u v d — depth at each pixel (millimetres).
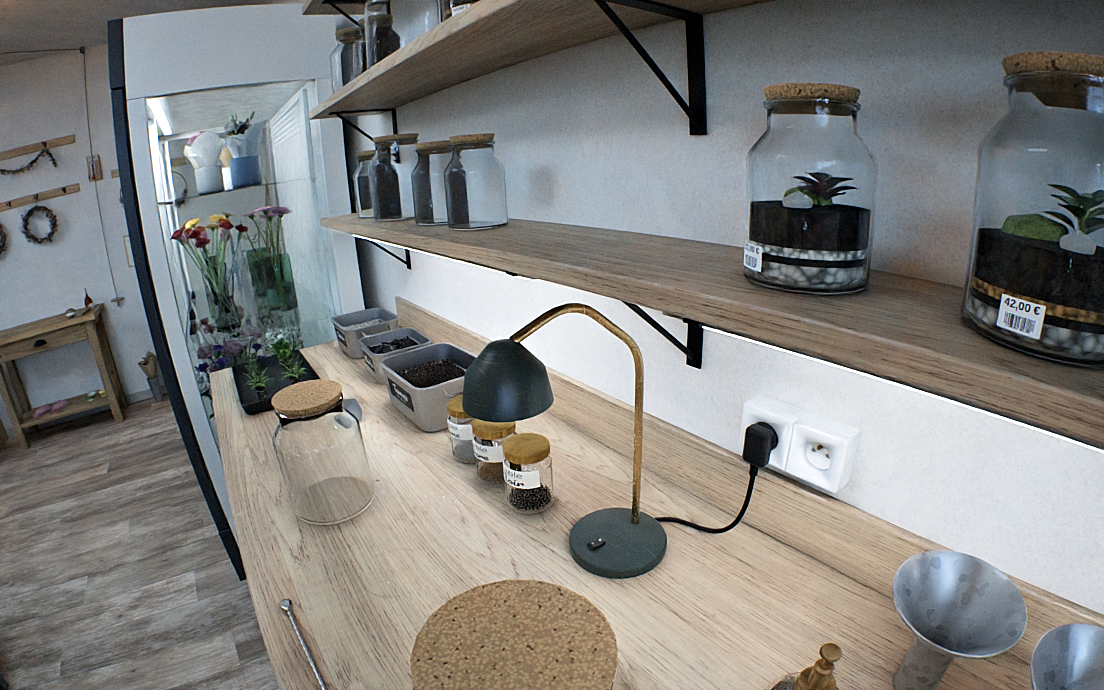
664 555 606
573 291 865
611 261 522
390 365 1052
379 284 1712
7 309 2533
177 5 2330
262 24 1268
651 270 475
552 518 692
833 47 424
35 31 1870
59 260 2725
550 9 511
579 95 734
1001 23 289
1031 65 203
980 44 311
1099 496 296
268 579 574
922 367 262
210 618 1492
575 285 516
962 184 365
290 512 710
